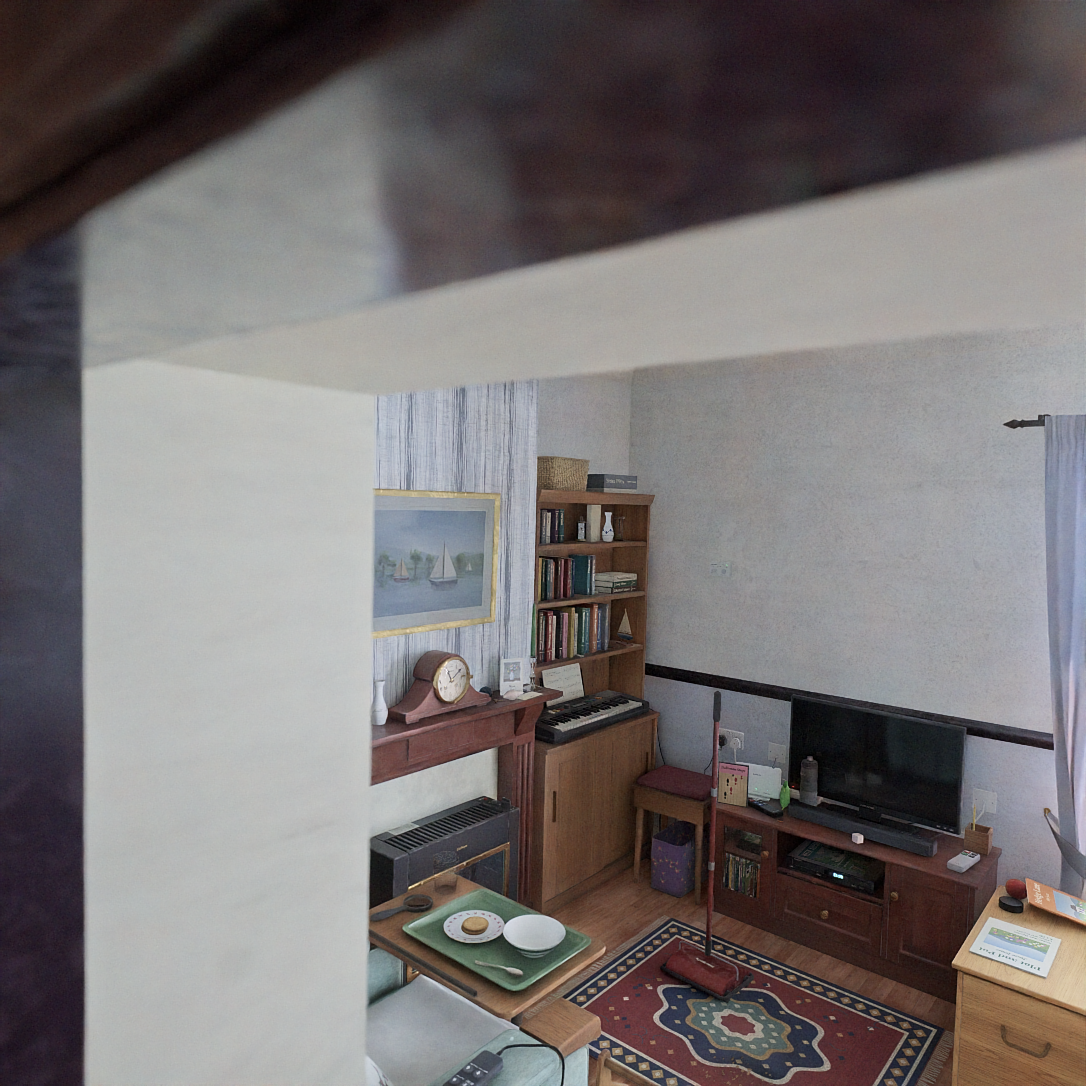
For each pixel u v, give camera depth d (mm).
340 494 564
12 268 229
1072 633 2985
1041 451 3142
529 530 3374
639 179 156
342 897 584
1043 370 3131
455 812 3026
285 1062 554
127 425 452
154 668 471
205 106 147
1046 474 2983
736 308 302
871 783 3416
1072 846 2977
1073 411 3071
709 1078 2572
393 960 2265
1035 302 283
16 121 178
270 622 528
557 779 3535
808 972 3187
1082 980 2408
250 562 514
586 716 3781
